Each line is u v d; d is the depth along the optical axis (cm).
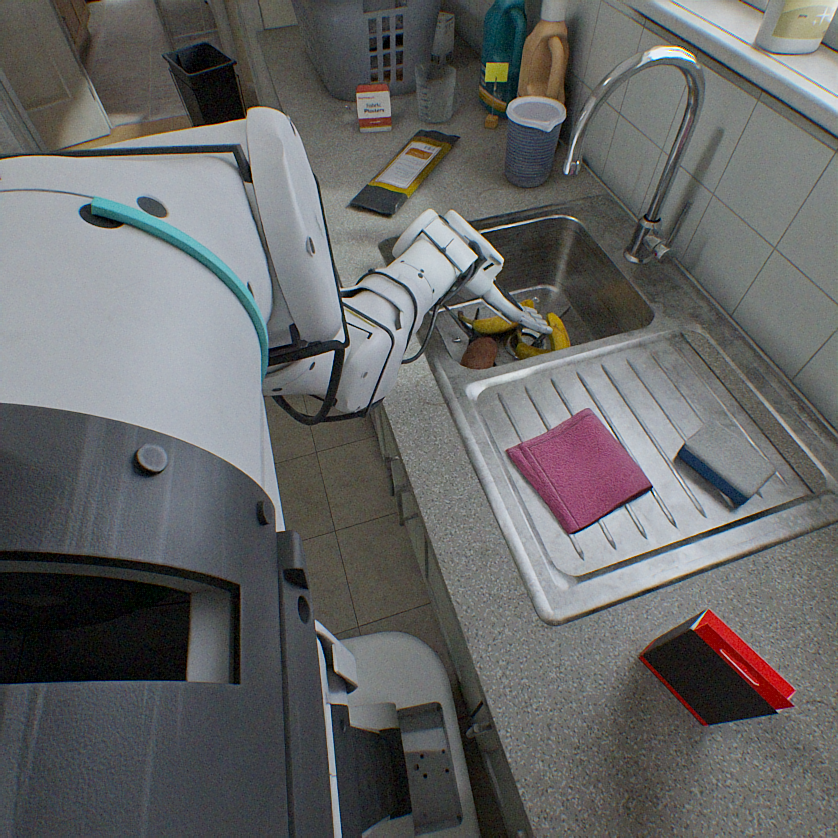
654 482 69.9
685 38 77.4
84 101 295.4
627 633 58.5
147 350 11.0
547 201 107.3
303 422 39.4
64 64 278.0
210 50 267.2
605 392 78.8
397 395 78.6
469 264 68.7
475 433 74.2
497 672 56.5
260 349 17.0
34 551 7.3
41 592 10.9
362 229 102.7
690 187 88.3
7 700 6.3
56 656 19.8
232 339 13.9
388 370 53.3
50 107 288.4
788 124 68.5
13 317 9.8
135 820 6.5
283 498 169.2
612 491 67.3
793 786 49.8
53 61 274.6
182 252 13.5
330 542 160.3
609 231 100.8
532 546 64.4
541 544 64.9
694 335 84.8
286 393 40.8
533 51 104.5
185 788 7.2
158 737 7.2
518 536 65.2
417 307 59.9
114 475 8.7
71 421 8.7
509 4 111.1
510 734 53.0
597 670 56.4
